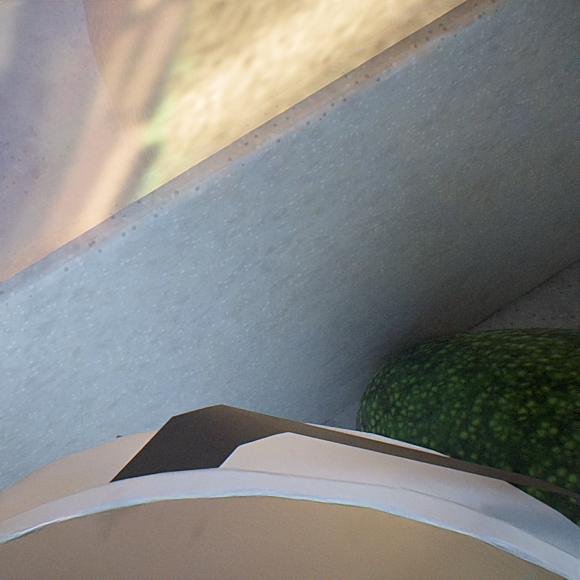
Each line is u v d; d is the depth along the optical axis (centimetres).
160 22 21.4
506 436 28.1
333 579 8.6
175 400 29.7
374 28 24.6
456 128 27.7
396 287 31.4
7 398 26.0
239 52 23.0
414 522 9.6
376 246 29.5
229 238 26.1
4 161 21.8
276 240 27.1
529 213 32.3
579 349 28.8
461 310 34.2
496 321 35.4
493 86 27.3
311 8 23.2
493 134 28.7
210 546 9.1
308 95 25.0
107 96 22.0
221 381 30.2
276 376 31.4
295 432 10.8
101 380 27.4
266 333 29.7
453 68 26.0
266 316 29.1
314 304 29.9
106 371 27.3
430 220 29.9
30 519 10.2
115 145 23.0
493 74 26.9
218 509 9.6
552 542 13.4
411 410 30.3
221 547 9.0
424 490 13.5
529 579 9.3
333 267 29.1
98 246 24.2
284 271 28.2
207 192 24.6
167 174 24.4
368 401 31.8
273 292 28.5
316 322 30.5
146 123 23.1
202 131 24.0
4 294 24.0
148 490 10.0
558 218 33.3
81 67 21.2
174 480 10.1
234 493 9.8
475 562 9.2
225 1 21.9
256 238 26.7
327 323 30.9
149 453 10.6
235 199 25.3
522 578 9.3
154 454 10.6
